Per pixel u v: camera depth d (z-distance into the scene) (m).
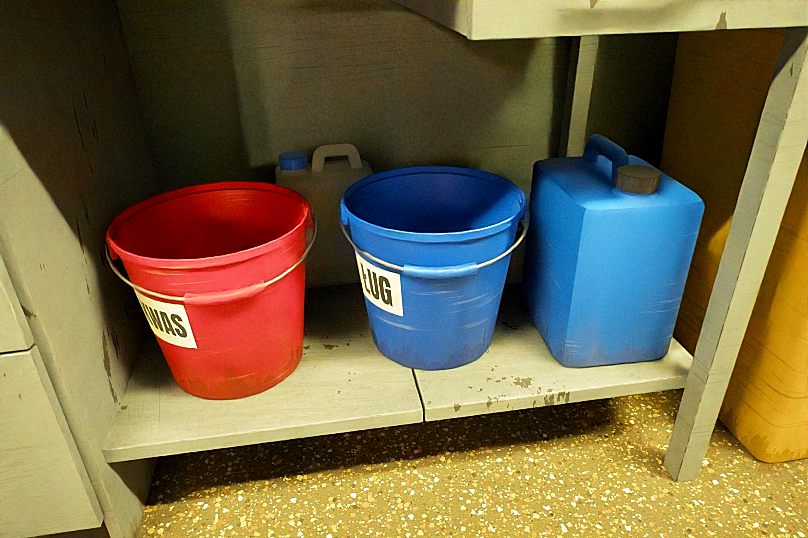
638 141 1.342
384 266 0.832
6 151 0.616
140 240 0.882
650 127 1.330
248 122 1.181
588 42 1.152
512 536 0.880
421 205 1.031
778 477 0.968
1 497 0.742
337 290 1.151
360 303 1.106
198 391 0.868
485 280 0.845
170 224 0.932
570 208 0.823
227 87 1.143
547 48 1.207
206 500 0.949
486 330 0.921
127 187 1.000
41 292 0.663
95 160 0.865
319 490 0.962
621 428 1.073
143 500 0.934
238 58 1.121
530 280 1.021
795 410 0.925
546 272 0.938
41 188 0.687
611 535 0.878
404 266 0.793
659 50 1.247
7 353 0.651
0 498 0.743
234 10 1.081
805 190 0.823
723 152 0.980
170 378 0.921
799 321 0.864
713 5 0.589
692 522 0.896
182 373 0.857
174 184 1.217
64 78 0.781
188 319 0.778
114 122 0.965
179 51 1.099
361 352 0.971
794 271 0.861
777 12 0.603
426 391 0.882
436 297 0.835
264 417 0.840
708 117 1.006
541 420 1.095
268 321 0.822
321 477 0.986
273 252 0.771
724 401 1.062
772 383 0.936
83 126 0.831
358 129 1.224
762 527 0.886
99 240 0.851
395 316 0.878
